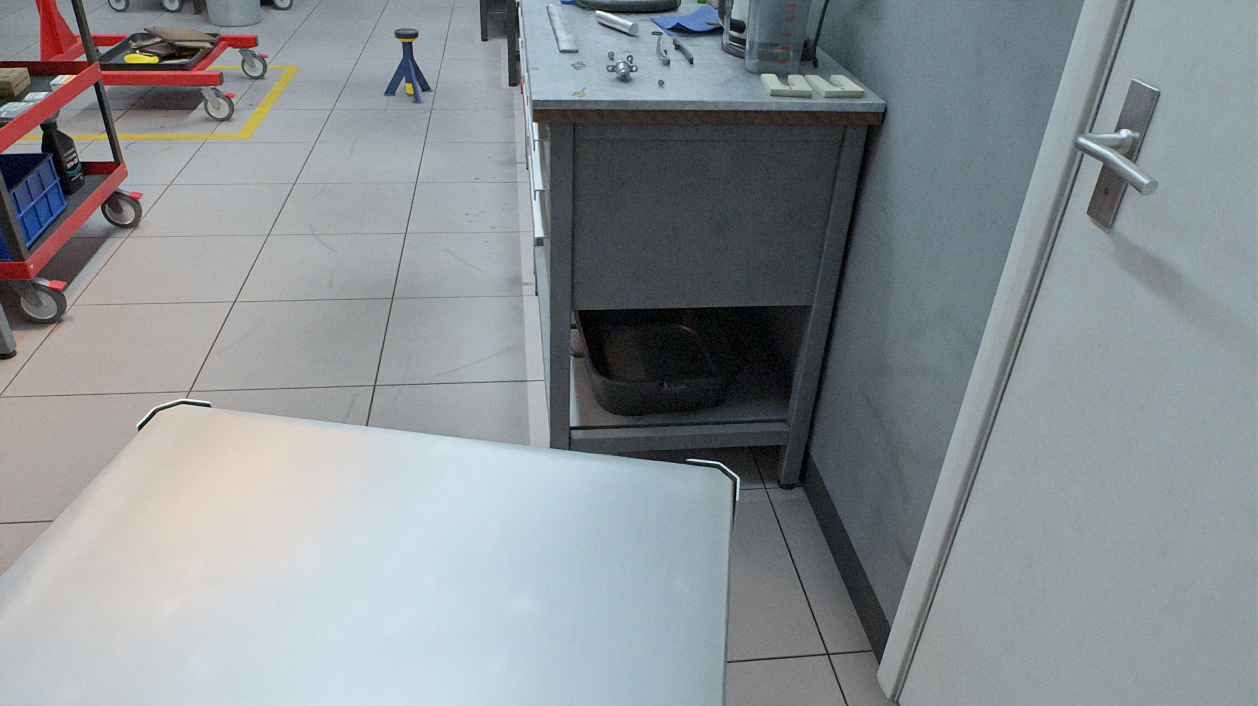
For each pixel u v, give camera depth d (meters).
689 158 1.517
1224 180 0.777
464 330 2.462
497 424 2.110
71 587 0.531
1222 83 0.776
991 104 1.153
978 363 1.179
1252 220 0.749
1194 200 0.813
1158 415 0.868
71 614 0.514
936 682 1.355
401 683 0.486
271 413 2.104
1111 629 0.946
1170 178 0.843
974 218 1.205
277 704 0.471
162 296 2.544
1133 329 0.901
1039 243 1.041
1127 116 0.893
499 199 3.245
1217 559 0.797
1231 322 0.775
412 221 3.051
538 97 1.395
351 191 3.247
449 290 2.651
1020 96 1.086
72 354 2.274
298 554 0.563
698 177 1.538
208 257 2.760
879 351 1.534
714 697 0.488
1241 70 0.754
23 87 2.555
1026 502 1.102
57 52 3.884
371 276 2.702
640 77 1.519
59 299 2.356
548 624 0.526
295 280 2.660
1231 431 0.778
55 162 2.659
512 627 0.523
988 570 1.197
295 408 2.125
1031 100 1.063
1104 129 0.936
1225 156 0.775
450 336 2.432
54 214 2.554
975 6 1.184
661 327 2.186
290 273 2.696
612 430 1.842
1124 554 0.923
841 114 1.466
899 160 1.433
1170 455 0.853
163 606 0.523
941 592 1.333
